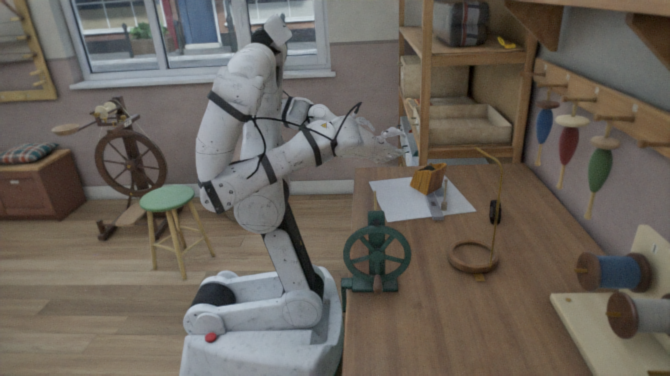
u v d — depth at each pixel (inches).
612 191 43.02
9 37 113.30
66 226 119.29
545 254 43.49
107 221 120.74
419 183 55.39
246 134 47.98
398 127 115.29
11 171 114.67
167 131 123.19
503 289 38.96
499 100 76.32
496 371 30.81
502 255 43.77
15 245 111.13
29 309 87.10
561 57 53.67
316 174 126.79
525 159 67.38
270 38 43.28
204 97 118.04
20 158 114.33
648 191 37.29
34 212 120.11
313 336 57.31
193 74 119.84
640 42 37.76
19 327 82.26
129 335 79.04
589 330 32.78
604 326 33.06
